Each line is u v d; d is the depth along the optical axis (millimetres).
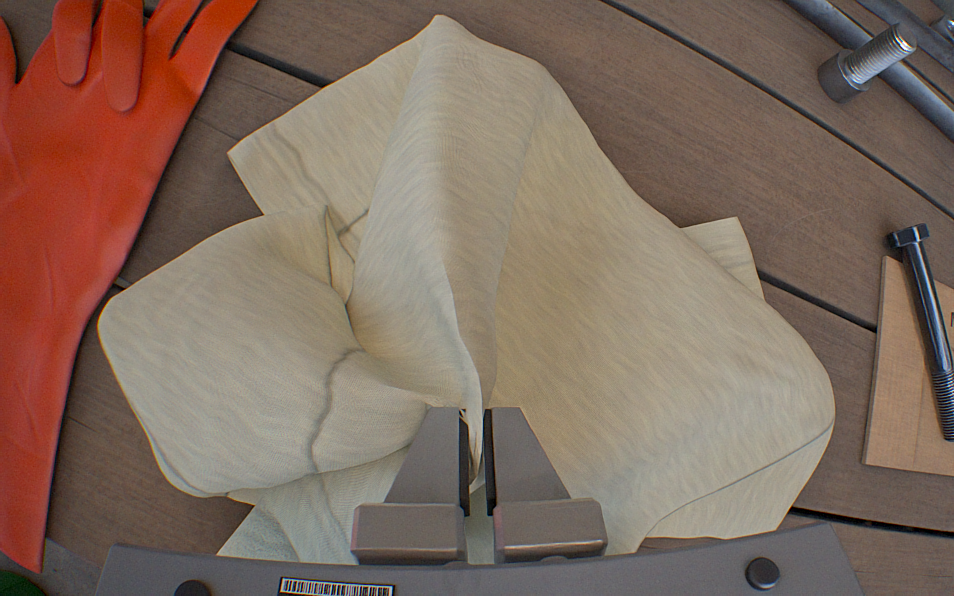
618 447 179
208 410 114
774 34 317
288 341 123
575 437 174
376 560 83
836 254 299
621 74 264
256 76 192
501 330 189
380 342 163
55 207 143
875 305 305
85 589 575
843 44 338
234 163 181
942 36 369
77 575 574
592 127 251
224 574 63
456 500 98
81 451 136
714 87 287
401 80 214
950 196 362
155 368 114
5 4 138
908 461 289
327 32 208
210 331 120
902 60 378
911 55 381
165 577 59
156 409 114
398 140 166
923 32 374
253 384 116
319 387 118
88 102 154
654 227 233
